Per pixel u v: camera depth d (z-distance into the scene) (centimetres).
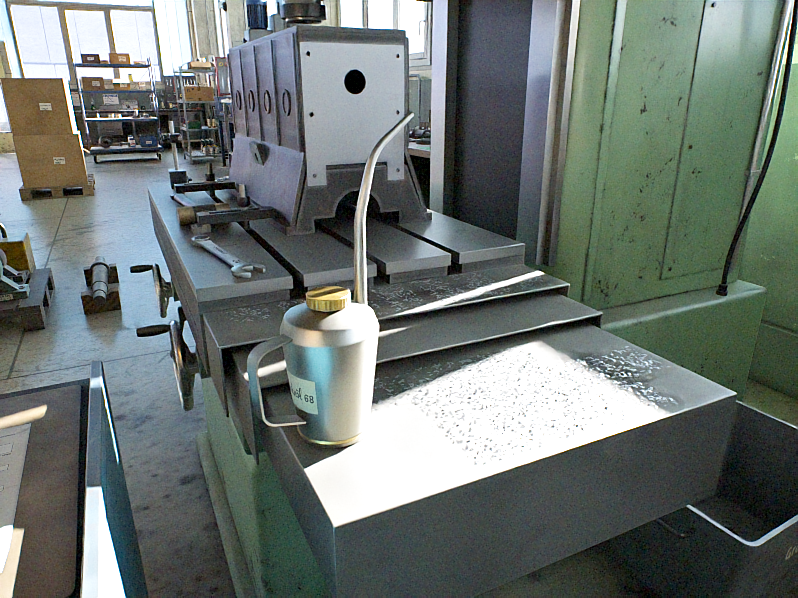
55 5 1190.1
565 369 78.1
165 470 198.7
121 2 1240.0
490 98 163.7
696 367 170.9
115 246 489.6
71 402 59.8
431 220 133.1
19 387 255.2
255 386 55.5
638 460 67.0
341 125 116.6
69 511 44.2
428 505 54.3
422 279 104.2
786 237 236.4
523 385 73.9
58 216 609.9
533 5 136.5
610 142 141.2
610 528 68.8
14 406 59.0
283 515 121.9
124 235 527.3
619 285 158.4
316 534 56.4
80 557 40.2
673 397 70.9
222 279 91.5
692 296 169.2
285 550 125.0
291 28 110.8
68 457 50.7
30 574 38.4
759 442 171.8
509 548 61.6
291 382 59.5
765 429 169.9
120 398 245.7
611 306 159.6
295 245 111.7
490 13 157.8
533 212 148.2
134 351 290.3
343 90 114.6
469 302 93.2
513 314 92.6
